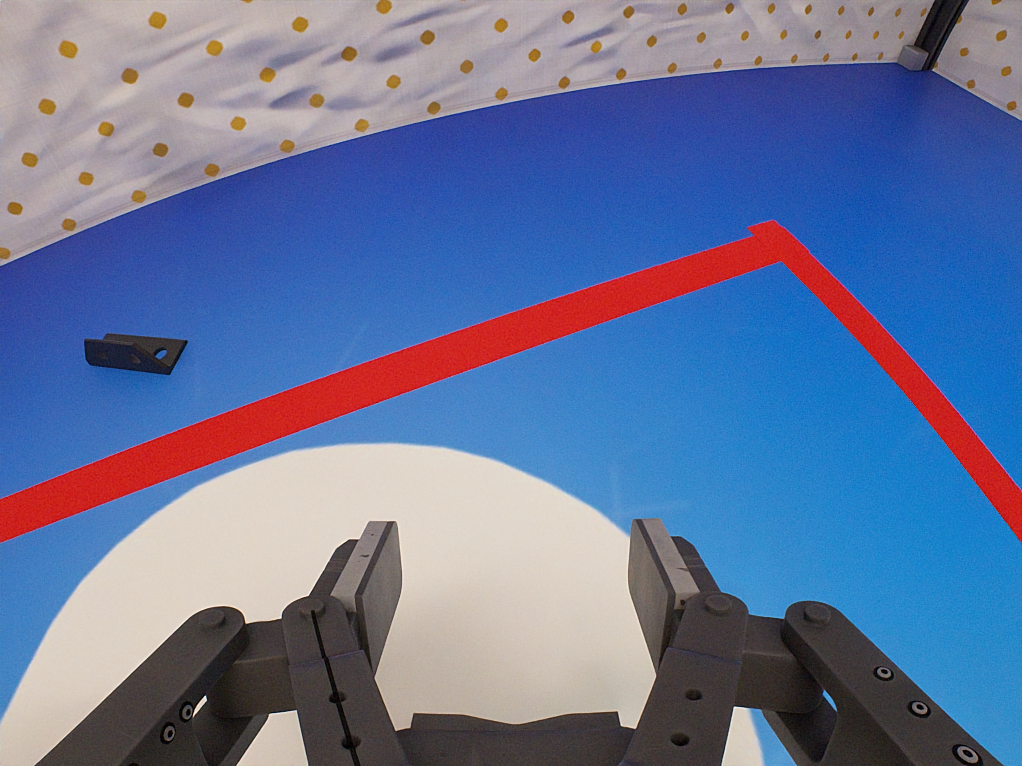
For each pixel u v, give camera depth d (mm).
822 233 365
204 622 92
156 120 349
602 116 456
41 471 254
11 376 294
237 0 314
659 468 258
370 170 406
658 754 61
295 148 420
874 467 255
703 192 389
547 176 398
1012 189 429
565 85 478
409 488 253
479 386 287
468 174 400
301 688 73
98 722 66
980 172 444
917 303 326
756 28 500
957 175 435
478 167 405
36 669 195
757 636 95
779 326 311
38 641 202
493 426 272
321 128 417
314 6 340
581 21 432
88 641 205
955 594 212
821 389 284
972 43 551
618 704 197
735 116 466
